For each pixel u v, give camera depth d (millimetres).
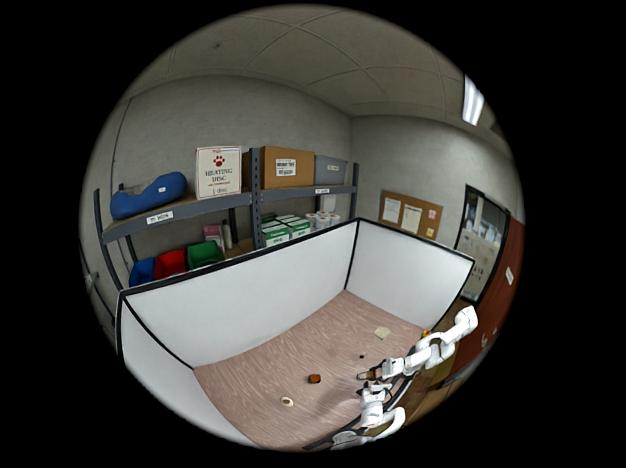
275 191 720
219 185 543
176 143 597
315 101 1191
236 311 627
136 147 346
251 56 397
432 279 749
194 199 520
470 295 1247
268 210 1264
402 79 442
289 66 598
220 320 570
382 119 1316
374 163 1614
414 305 869
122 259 410
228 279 564
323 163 971
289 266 792
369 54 306
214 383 391
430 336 348
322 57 463
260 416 222
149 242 624
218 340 576
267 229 830
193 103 536
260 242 742
